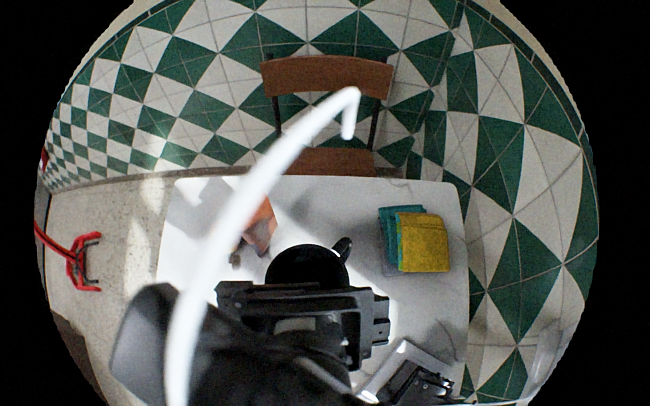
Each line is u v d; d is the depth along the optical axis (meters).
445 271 0.455
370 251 0.489
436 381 0.231
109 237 1.271
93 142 0.925
